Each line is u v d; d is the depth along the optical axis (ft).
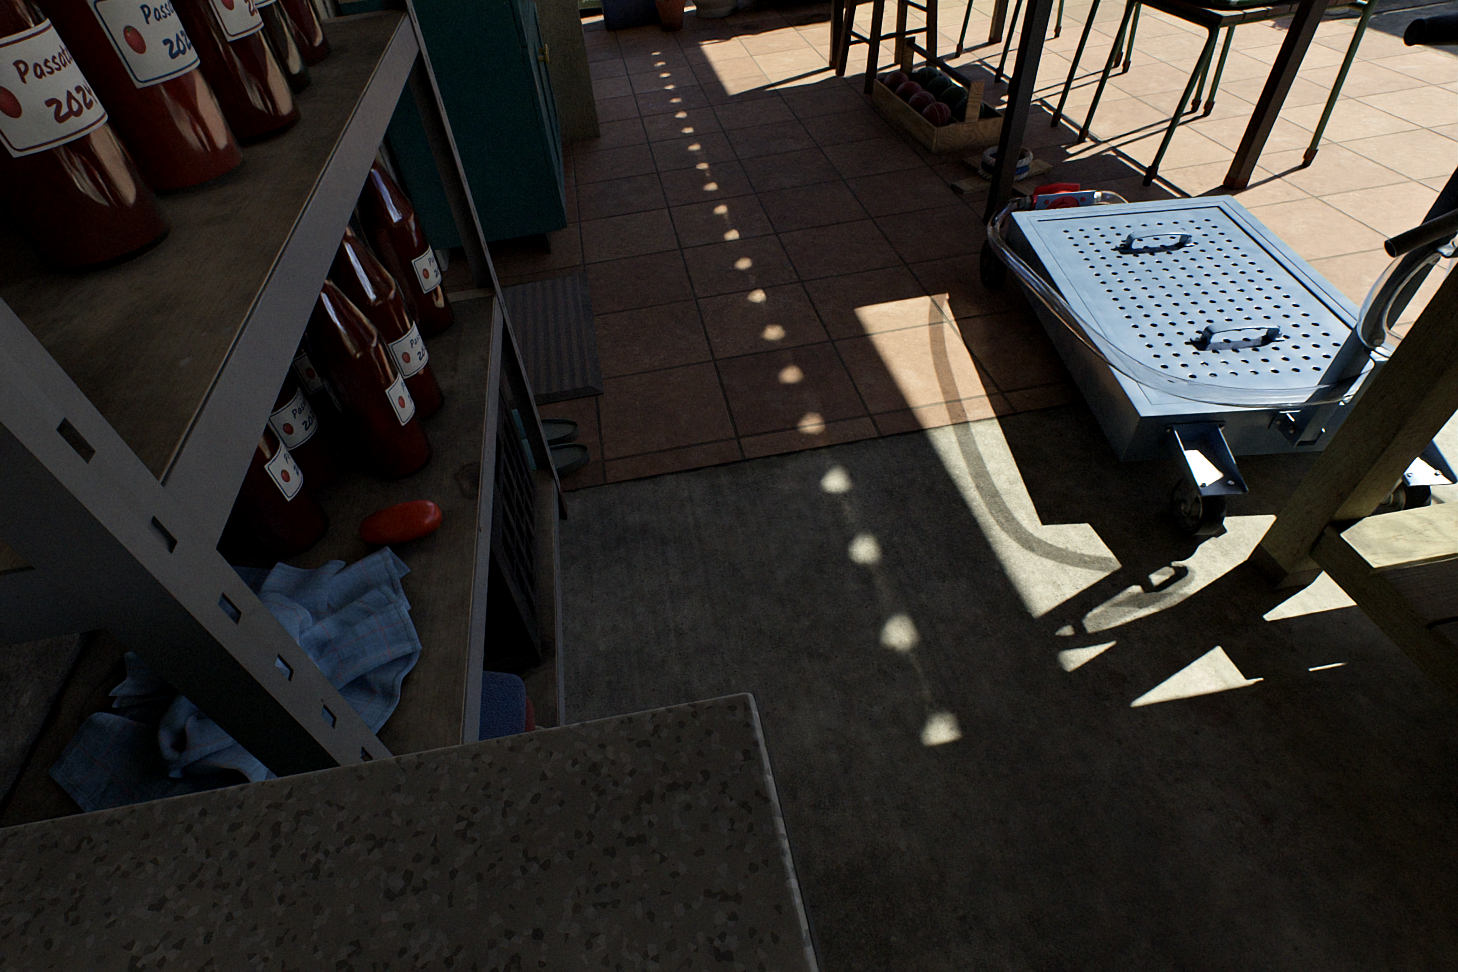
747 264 7.159
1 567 0.909
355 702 2.157
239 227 1.571
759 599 4.375
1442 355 3.021
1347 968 2.877
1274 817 3.278
